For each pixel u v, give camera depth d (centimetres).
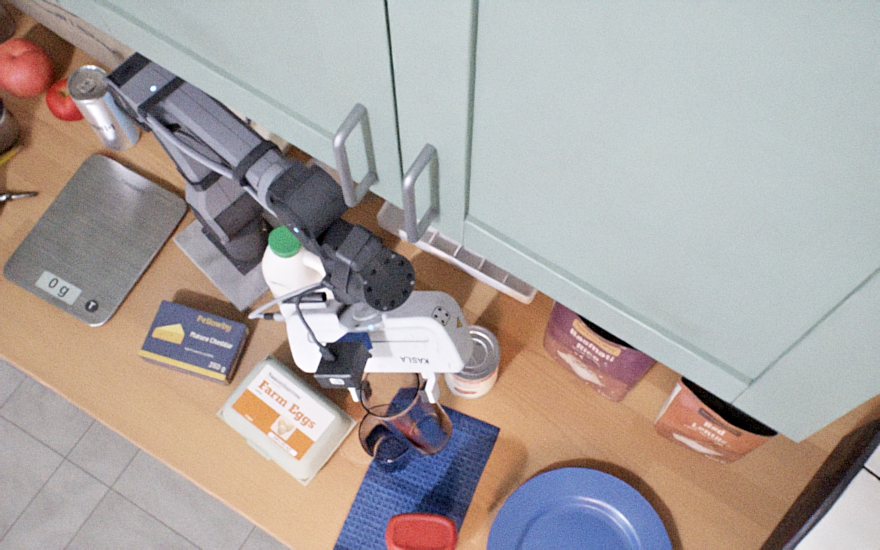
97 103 150.3
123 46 150.5
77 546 233.3
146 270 157.6
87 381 152.1
